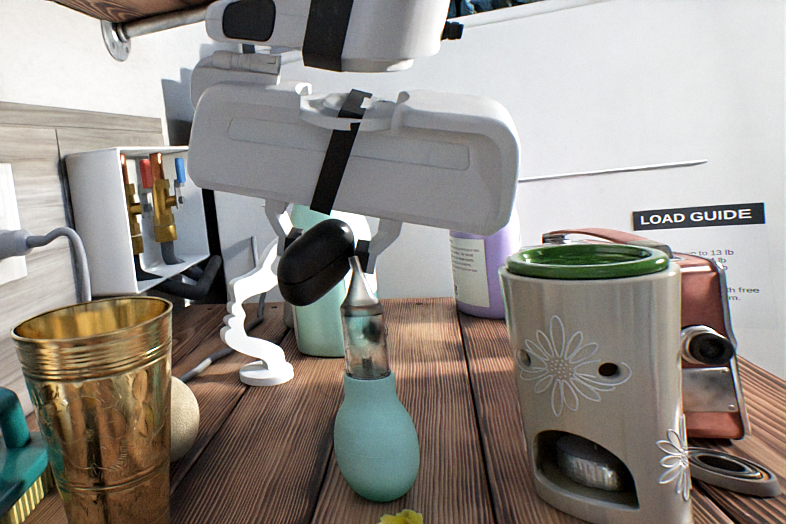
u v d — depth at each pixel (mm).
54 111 676
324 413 504
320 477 406
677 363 317
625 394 306
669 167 749
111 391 307
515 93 799
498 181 334
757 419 427
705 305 386
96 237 679
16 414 431
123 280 673
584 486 338
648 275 300
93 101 780
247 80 379
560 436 364
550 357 322
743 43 717
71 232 529
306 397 541
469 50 813
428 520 343
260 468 426
